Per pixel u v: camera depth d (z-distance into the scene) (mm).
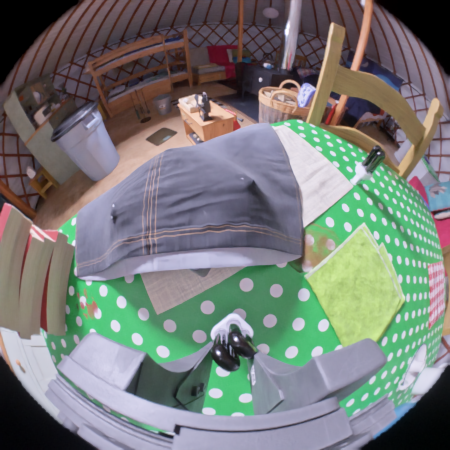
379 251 191
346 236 211
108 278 177
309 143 314
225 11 1311
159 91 2178
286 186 238
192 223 157
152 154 1393
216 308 172
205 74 2211
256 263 156
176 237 150
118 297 171
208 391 118
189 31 1897
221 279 187
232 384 124
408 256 183
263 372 51
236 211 166
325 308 158
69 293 162
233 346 76
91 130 864
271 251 178
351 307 154
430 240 192
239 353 73
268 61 1292
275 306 172
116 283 180
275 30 1877
